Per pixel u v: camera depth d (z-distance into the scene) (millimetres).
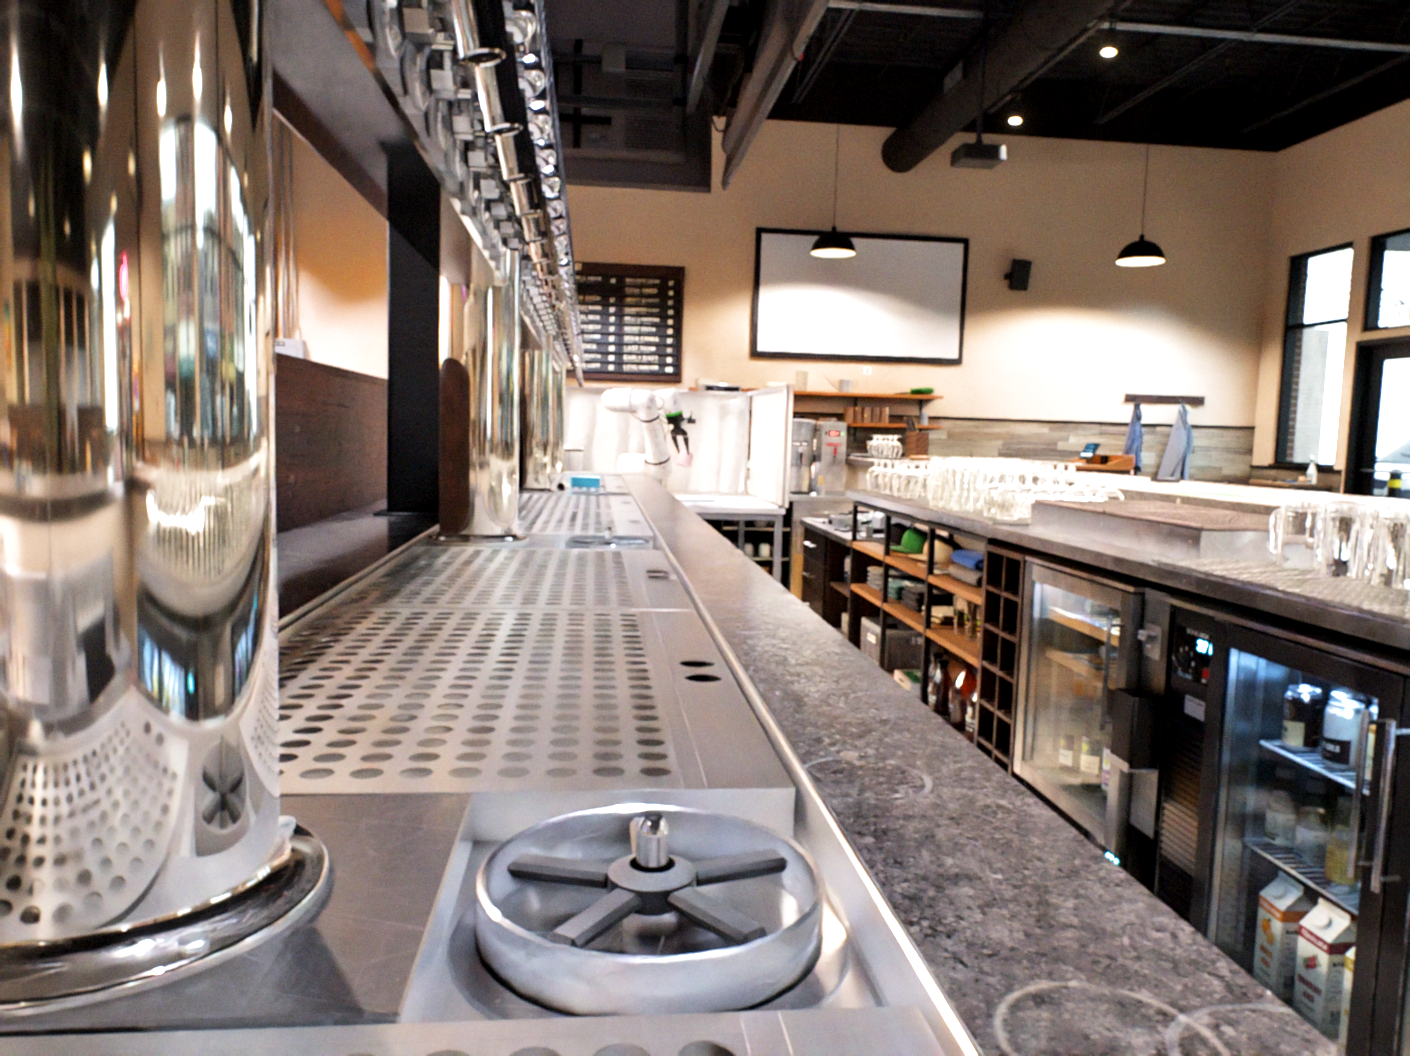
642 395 5118
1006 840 471
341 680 615
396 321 2018
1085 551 2594
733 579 1287
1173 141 10299
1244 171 10411
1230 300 10526
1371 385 9239
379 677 625
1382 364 9123
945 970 354
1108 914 400
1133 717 2302
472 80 651
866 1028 269
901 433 10266
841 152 9943
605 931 324
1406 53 7946
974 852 456
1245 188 10429
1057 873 437
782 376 10089
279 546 1487
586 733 522
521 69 650
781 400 5681
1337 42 7587
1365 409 9283
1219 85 10094
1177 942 379
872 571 4969
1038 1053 308
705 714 564
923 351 10179
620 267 9760
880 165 9996
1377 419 9169
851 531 5086
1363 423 9294
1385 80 8999
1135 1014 330
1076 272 10318
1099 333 10405
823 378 10136
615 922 329
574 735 518
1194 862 2119
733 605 1093
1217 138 10346
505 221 1111
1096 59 9478
